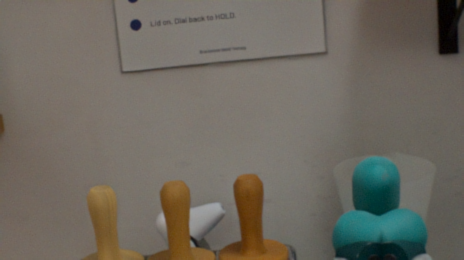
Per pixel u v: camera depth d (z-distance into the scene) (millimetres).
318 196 917
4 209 920
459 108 893
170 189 727
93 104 891
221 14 864
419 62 881
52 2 864
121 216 922
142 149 903
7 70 881
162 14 864
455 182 914
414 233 328
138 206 919
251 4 862
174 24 866
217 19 865
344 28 872
